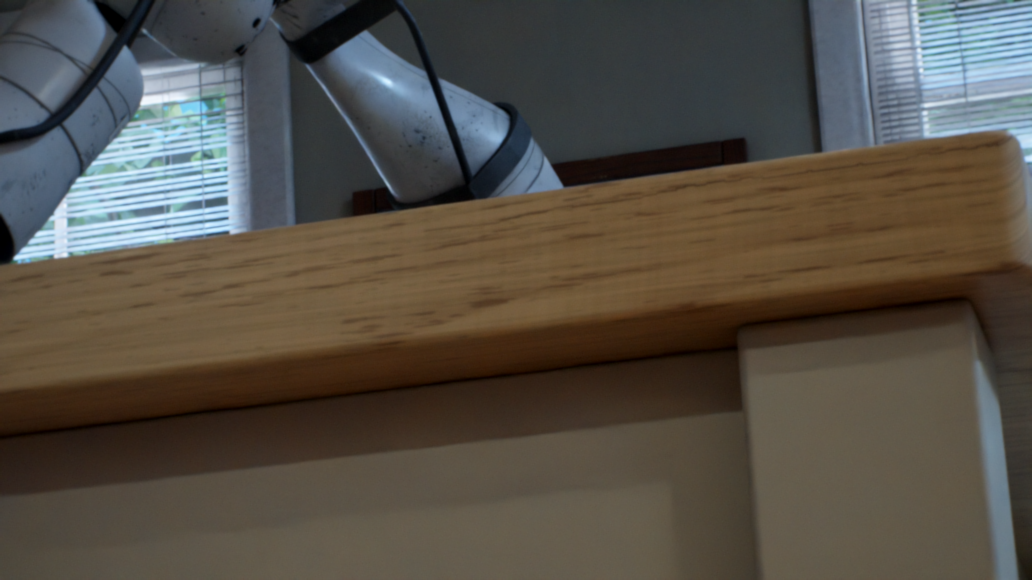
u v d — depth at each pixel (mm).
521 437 825
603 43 3948
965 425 772
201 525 842
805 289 774
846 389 782
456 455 828
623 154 3876
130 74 1340
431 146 1731
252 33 1382
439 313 798
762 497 780
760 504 780
